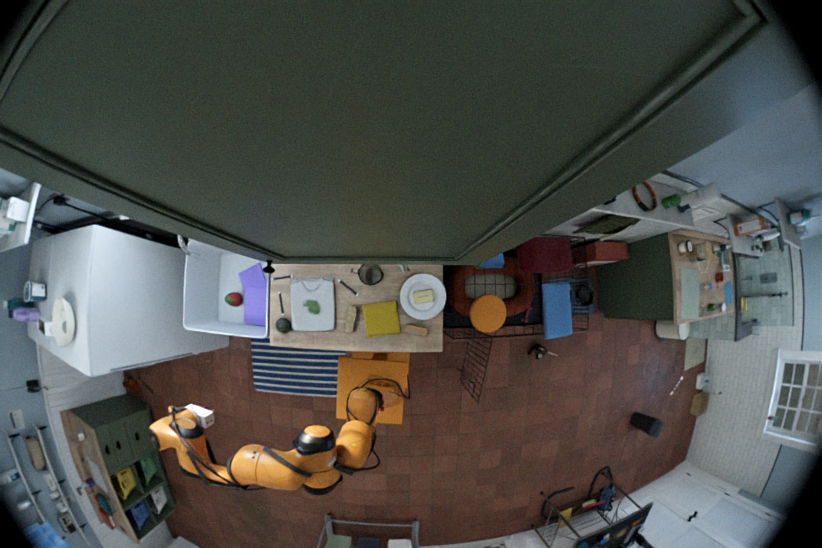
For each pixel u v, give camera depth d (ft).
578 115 0.349
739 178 1.425
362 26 0.228
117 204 0.566
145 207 0.649
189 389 6.428
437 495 6.131
